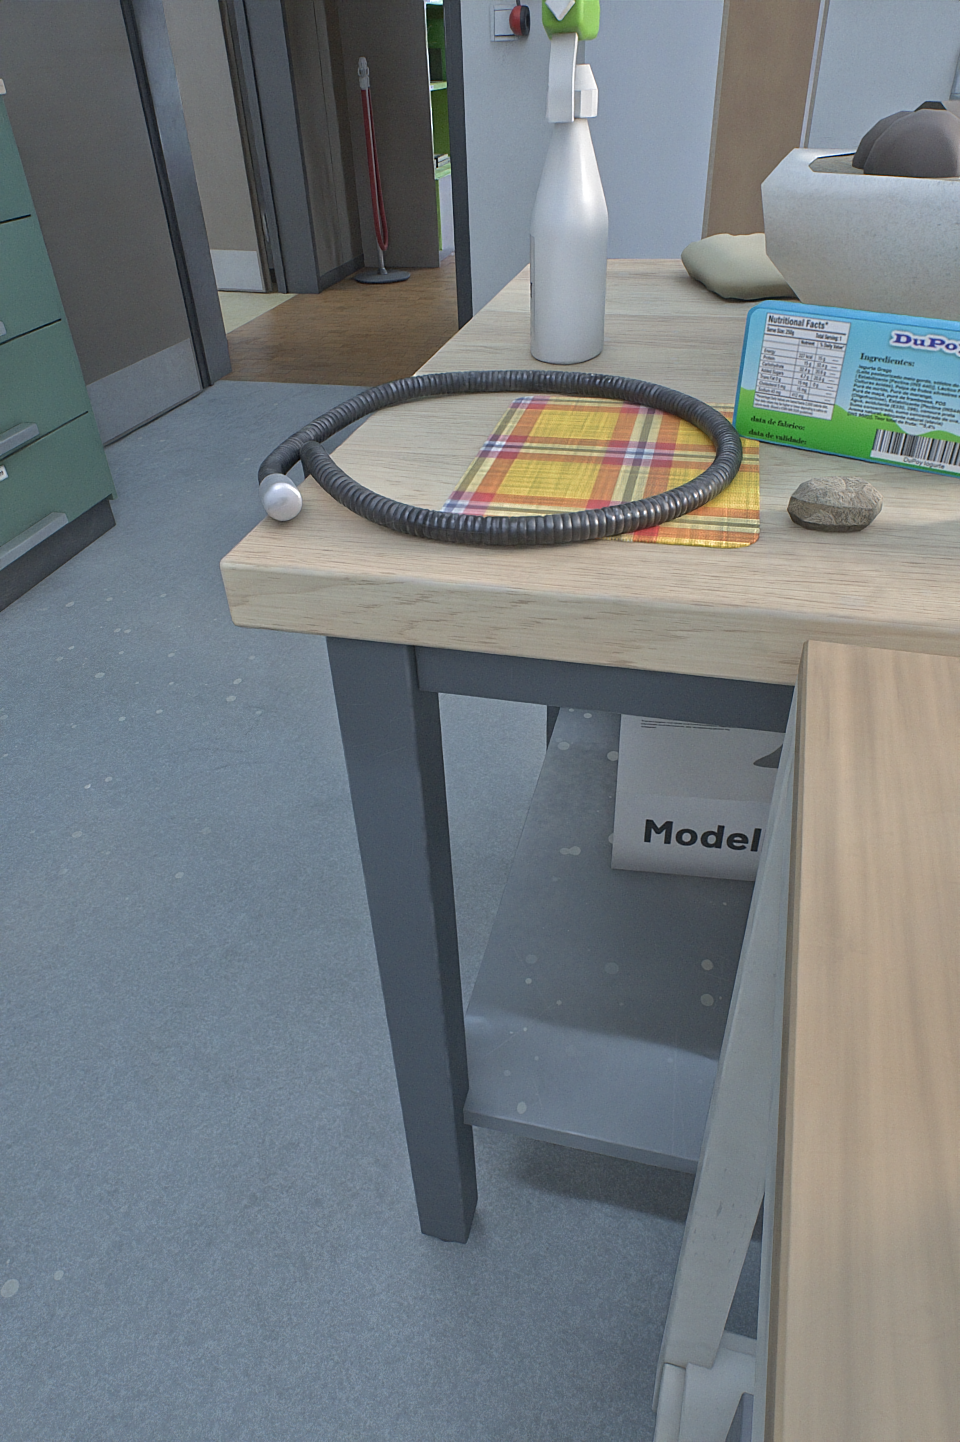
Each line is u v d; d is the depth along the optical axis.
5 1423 0.838
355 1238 0.958
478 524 0.456
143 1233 0.969
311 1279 0.928
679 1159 0.792
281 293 4.705
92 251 2.736
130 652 1.916
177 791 1.549
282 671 1.838
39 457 2.088
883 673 0.356
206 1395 0.850
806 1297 0.182
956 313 0.570
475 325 0.830
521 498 0.510
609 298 0.899
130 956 1.268
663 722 1.092
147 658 1.895
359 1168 1.018
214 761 1.612
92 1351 0.882
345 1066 1.121
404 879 0.625
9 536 2.027
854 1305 0.180
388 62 4.600
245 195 4.448
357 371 3.526
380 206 4.757
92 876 1.395
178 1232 0.969
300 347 3.838
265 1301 0.913
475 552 0.460
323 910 1.325
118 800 1.536
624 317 0.836
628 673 0.495
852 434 0.535
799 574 0.431
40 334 2.046
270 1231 0.967
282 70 4.116
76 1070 1.128
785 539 0.461
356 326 4.097
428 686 0.534
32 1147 1.050
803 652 0.373
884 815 0.292
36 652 1.928
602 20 1.856
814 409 0.540
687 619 0.417
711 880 1.046
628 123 1.908
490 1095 0.841
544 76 2.597
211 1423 0.833
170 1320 0.902
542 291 0.693
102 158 2.716
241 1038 1.157
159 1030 1.171
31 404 2.044
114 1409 0.844
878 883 0.269
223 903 1.342
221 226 4.583
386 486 0.533
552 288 0.686
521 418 0.618
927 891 0.266
